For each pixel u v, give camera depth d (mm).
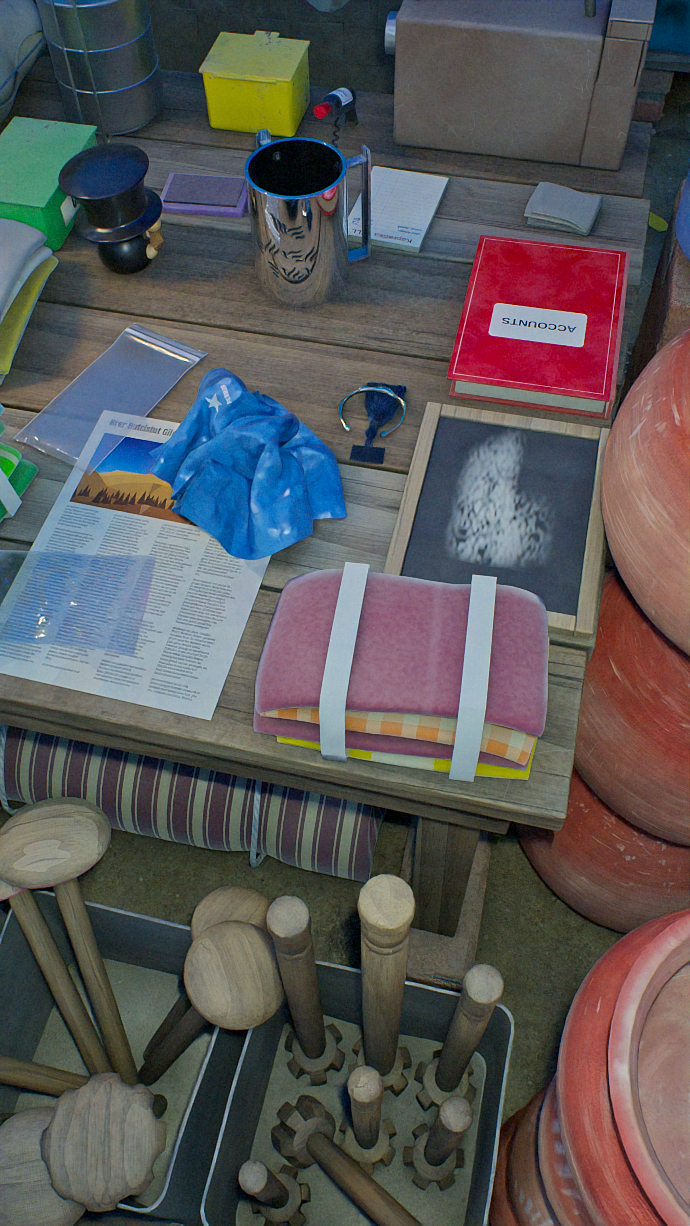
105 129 1224
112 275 1098
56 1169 781
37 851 886
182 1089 1095
